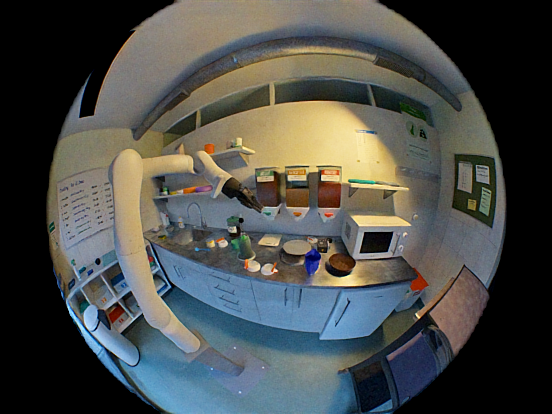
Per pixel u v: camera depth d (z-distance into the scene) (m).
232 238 1.168
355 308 0.576
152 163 0.241
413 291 0.641
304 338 0.839
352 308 0.581
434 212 0.717
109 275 0.517
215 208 1.368
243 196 0.438
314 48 0.326
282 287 0.695
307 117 0.889
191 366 0.395
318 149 0.951
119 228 0.132
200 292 1.036
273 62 0.591
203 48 0.292
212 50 0.343
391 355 0.173
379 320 0.566
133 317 0.504
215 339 0.780
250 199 0.425
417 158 0.676
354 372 0.301
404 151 0.716
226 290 0.864
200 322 0.938
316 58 0.508
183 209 1.539
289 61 0.578
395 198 0.864
